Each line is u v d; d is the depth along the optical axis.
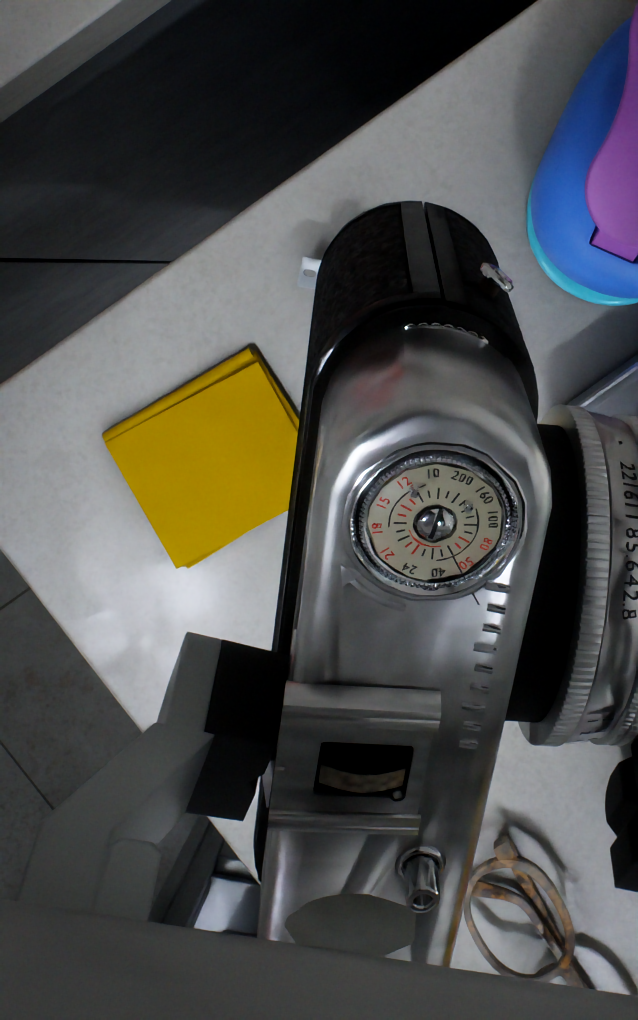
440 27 1.055
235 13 0.662
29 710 1.420
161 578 0.507
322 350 0.154
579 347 0.506
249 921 1.297
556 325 0.505
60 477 0.502
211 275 0.498
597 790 0.522
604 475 0.176
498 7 1.146
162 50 0.640
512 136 0.498
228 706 0.154
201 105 0.787
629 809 0.181
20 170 0.669
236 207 1.213
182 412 0.496
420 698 0.143
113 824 0.134
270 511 0.501
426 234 0.175
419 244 0.171
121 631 0.508
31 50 0.487
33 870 0.127
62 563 0.505
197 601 0.508
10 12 0.486
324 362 0.153
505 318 0.159
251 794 0.158
